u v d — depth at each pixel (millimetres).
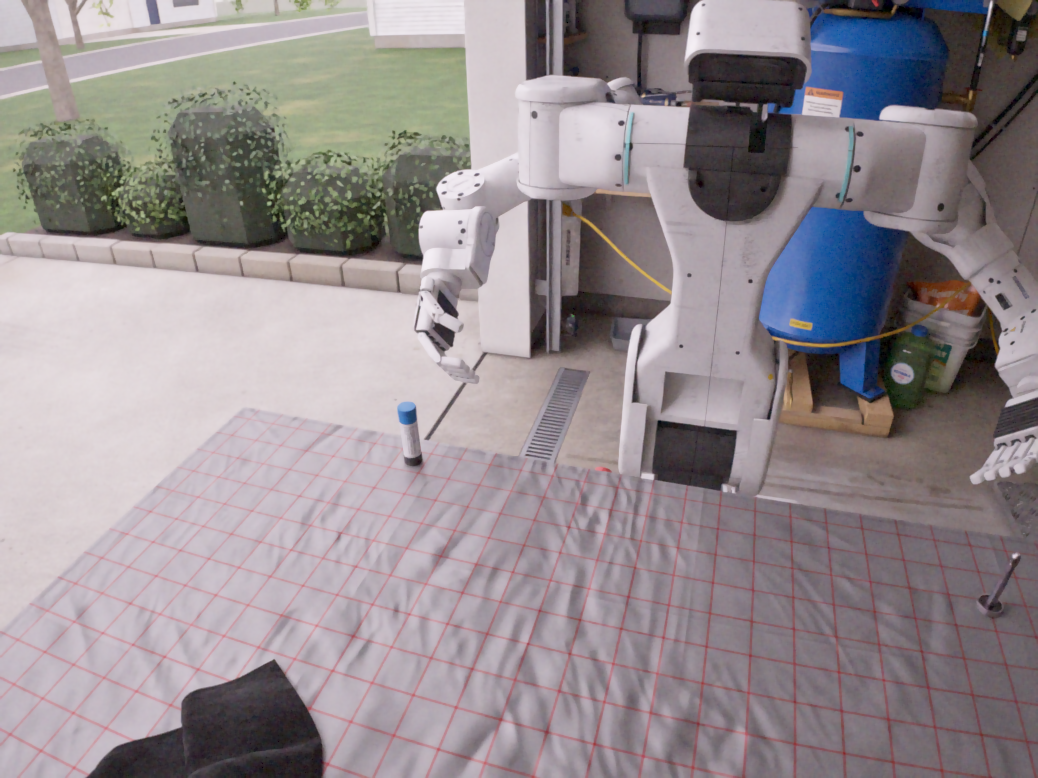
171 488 904
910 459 2070
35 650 669
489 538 820
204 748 567
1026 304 902
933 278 2489
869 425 2170
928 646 661
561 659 670
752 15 653
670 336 882
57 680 639
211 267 3496
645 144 738
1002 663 635
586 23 2388
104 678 644
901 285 2541
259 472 933
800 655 663
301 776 556
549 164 816
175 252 3515
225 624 708
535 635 696
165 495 891
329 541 818
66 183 3747
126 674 650
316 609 728
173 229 3800
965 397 2367
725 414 949
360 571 776
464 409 2367
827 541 799
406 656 676
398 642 690
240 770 535
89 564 780
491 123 2221
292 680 650
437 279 944
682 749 583
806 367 2397
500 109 2188
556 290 2552
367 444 987
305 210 3369
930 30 1698
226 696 616
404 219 3273
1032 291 898
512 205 1061
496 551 801
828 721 598
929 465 2041
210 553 799
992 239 918
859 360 2186
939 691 615
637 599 734
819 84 1794
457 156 3144
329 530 834
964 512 1852
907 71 1694
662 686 640
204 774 512
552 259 2491
